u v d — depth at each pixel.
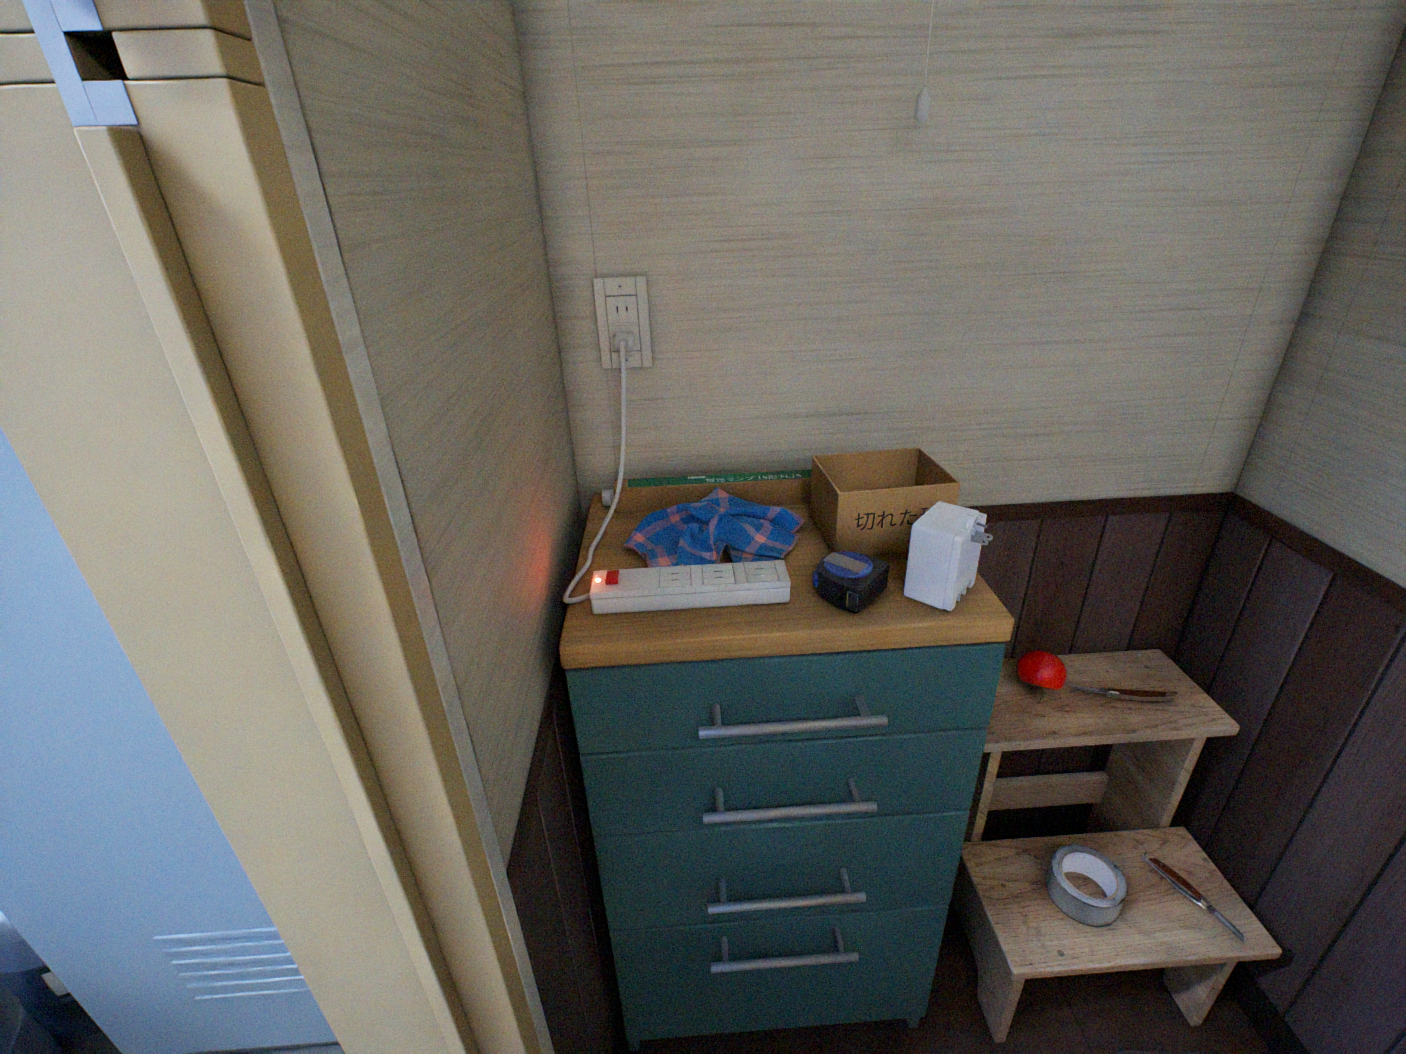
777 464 1.013
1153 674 1.125
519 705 0.599
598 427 0.970
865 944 0.960
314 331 0.276
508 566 0.588
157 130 0.235
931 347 0.943
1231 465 1.058
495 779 0.516
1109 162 0.847
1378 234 0.839
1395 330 0.825
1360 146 0.855
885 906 0.921
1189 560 1.139
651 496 0.945
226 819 0.392
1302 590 0.970
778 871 0.873
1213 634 1.139
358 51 0.349
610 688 0.715
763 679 0.722
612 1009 1.064
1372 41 0.802
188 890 0.886
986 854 1.114
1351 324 0.878
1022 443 1.020
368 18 0.363
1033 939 0.990
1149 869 1.081
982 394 0.980
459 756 0.418
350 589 0.325
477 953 0.465
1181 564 1.142
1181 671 1.130
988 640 0.712
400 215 0.392
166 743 0.768
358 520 0.308
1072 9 0.770
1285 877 1.024
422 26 0.446
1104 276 0.912
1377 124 0.833
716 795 0.784
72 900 0.882
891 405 0.980
